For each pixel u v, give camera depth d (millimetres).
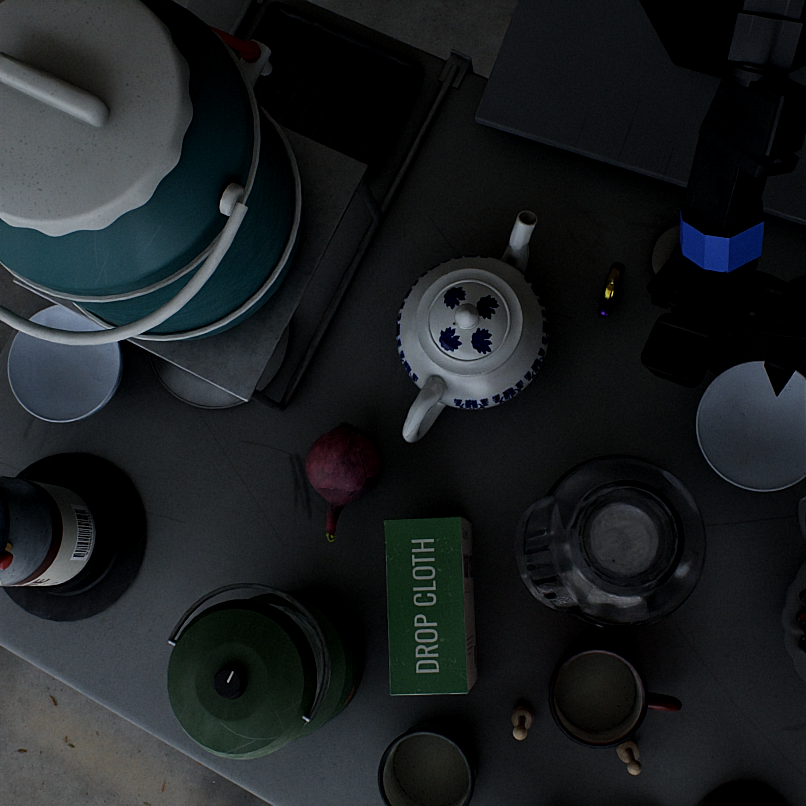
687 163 1105
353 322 1161
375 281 1165
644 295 1127
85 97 732
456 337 1022
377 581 1118
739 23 786
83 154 750
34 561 1002
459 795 1073
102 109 739
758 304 924
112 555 1146
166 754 1858
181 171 785
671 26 1119
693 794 1050
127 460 1169
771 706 1053
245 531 1142
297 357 1163
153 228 790
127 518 1155
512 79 1141
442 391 1041
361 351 1155
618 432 1110
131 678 1134
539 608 1094
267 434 1155
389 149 1184
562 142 1124
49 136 756
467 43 1979
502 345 1023
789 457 1064
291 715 881
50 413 1145
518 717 1055
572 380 1123
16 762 1888
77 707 1889
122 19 764
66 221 752
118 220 780
